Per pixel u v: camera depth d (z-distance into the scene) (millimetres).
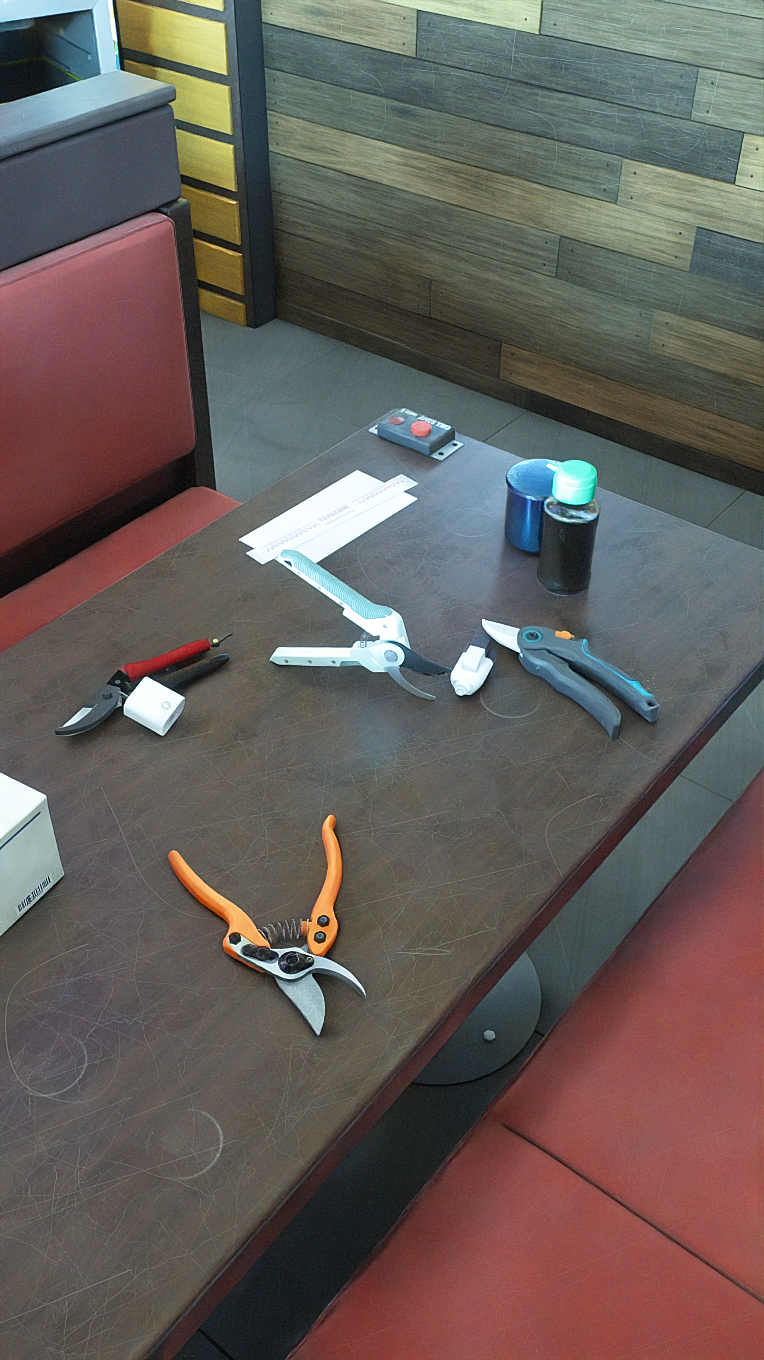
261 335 3597
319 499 1599
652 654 1372
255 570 1486
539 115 2836
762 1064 1318
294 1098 971
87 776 1230
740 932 1444
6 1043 1007
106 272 1780
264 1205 909
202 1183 921
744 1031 1347
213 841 1167
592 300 2994
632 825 1231
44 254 1737
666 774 1252
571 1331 1118
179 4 3197
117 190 1779
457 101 2947
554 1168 1233
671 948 1429
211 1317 1576
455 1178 1229
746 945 1430
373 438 1714
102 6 3070
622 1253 1170
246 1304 1587
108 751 1256
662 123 2671
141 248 1816
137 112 1751
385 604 1438
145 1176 925
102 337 1816
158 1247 886
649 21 2584
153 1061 995
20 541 1863
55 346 1756
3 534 1825
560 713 1301
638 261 2866
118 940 1083
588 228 2904
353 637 1393
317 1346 1116
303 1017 1026
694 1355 1105
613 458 3104
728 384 2884
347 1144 970
